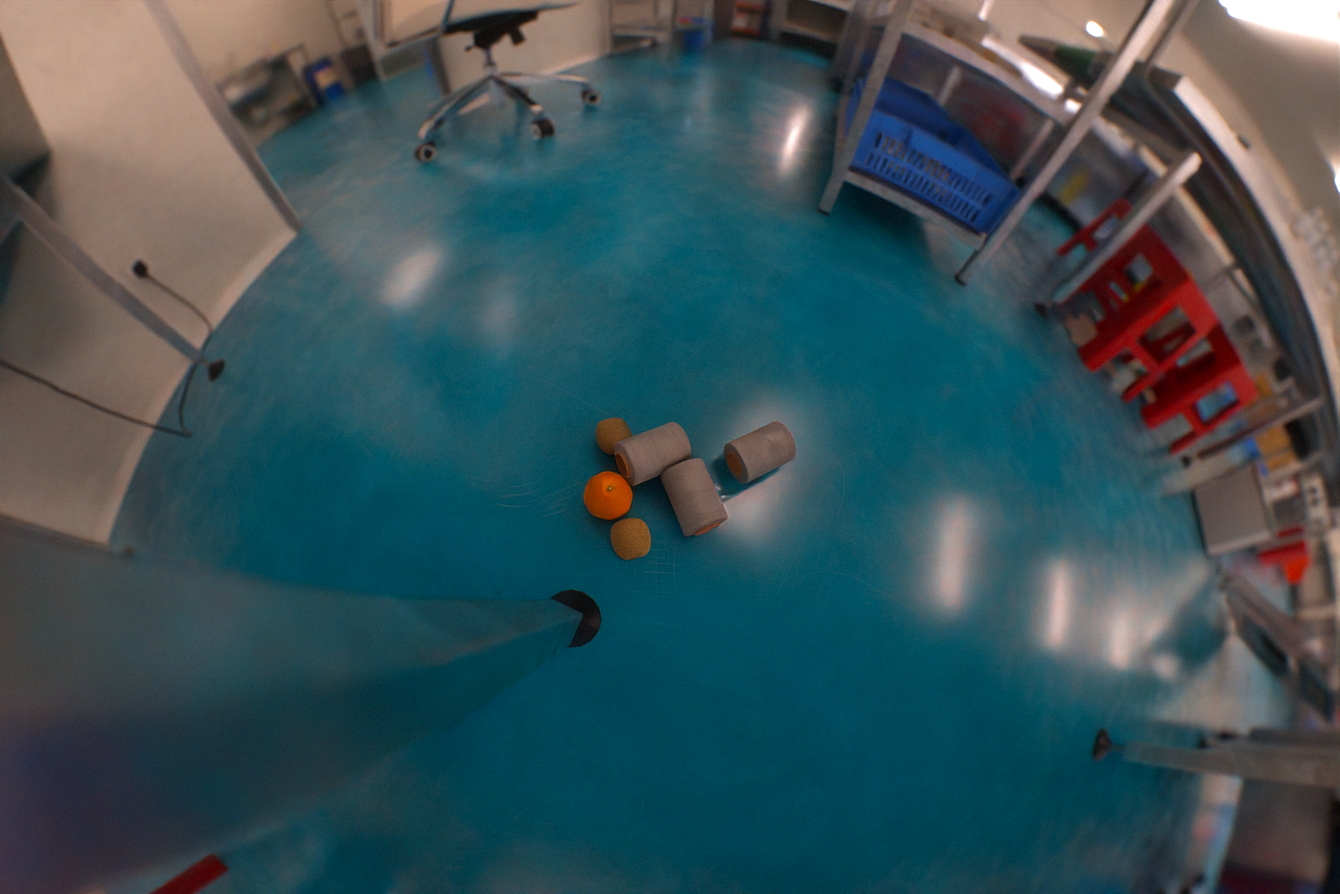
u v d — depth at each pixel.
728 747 0.357
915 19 0.452
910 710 0.363
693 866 0.290
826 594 0.427
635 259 0.636
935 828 0.281
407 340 0.562
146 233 0.293
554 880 0.275
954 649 0.391
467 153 0.872
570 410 0.513
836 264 0.665
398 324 0.577
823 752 0.349
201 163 0.344
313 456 0.476
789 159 0.873
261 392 0.525
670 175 0.778
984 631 0.397
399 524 0.444
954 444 0.515
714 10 1.788
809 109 1.176
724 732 0.364
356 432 0.494
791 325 0.587
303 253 0.707
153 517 0.399
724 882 0.278
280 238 0.725
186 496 0.429
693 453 0.494
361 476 0.467
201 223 0.441
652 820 0.318
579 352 0.551
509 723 0.360
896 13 0.259
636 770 0.345
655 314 0.583
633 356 0.550
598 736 0.360
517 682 0.380
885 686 0.379
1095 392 0.611
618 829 0.312
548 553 0.441
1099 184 0.863
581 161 0.809
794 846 0.297
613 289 0.604
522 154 0.841
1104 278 0.858
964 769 0.316
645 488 0.475
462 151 0.883
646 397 0.524
